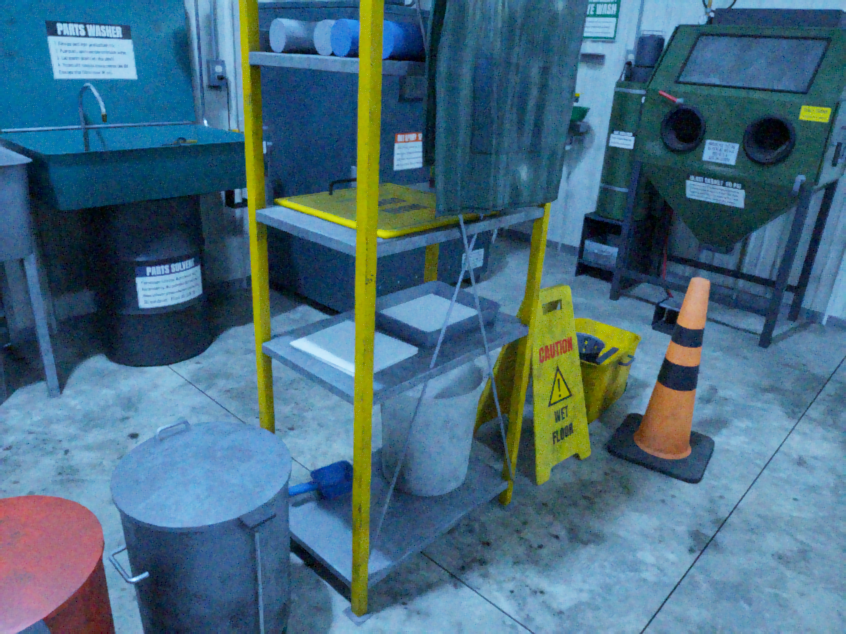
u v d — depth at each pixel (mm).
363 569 1492
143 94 2790
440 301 1801
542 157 1353
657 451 2233
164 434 1397
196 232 2647
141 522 1149
